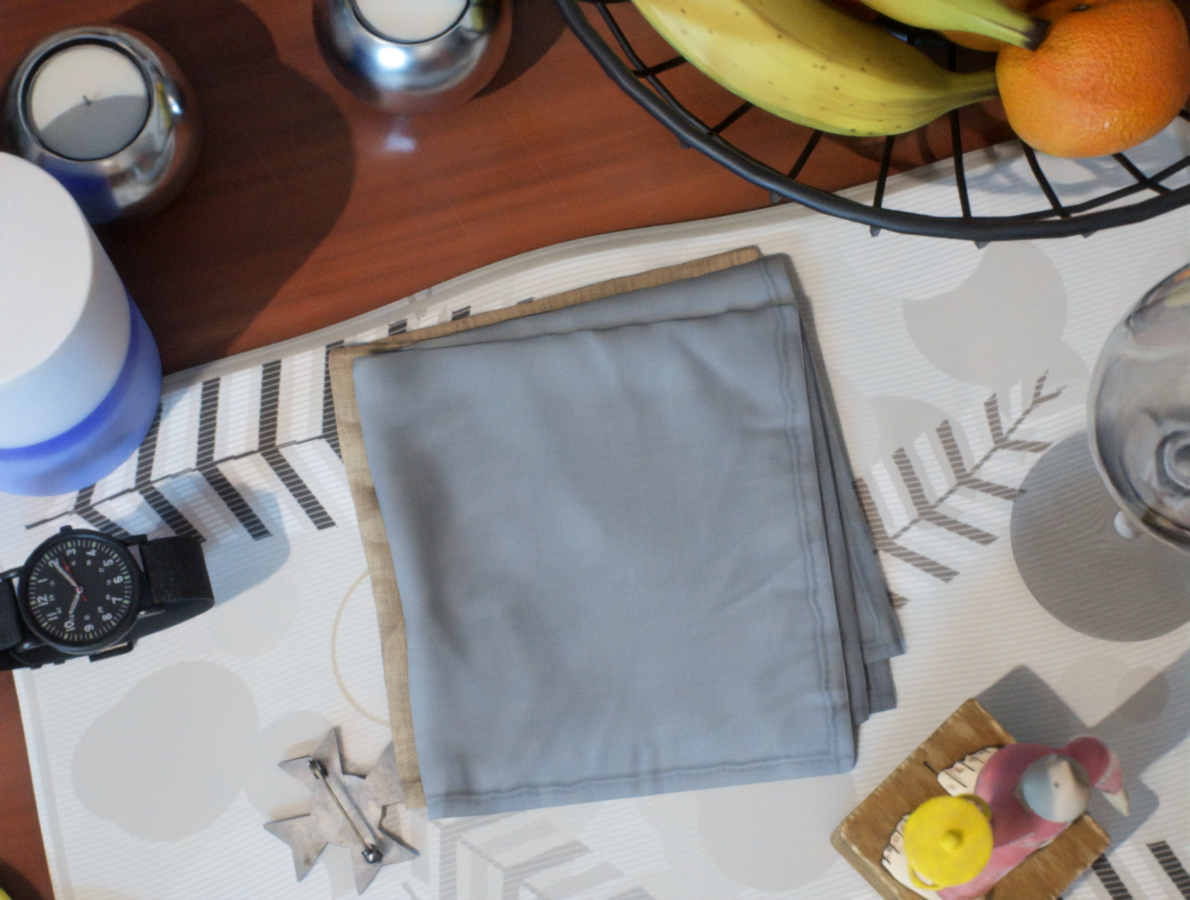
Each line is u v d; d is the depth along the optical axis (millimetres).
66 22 969
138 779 907
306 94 963
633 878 902
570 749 904
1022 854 782
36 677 914
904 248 949
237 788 908
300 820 903
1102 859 904
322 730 912
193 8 970
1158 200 859
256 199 955
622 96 964
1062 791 733
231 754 910
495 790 901
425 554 910
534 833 905
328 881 901
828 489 925
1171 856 904
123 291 880
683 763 907
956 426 936
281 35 968
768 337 933
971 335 943
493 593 914
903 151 960
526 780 903
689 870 903
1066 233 858
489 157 959
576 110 963
